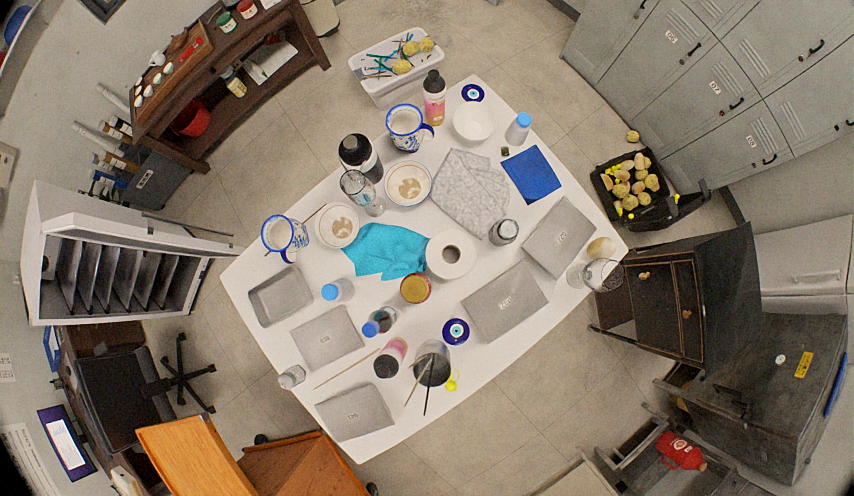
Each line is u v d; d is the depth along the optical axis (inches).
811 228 29.58
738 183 52.10
